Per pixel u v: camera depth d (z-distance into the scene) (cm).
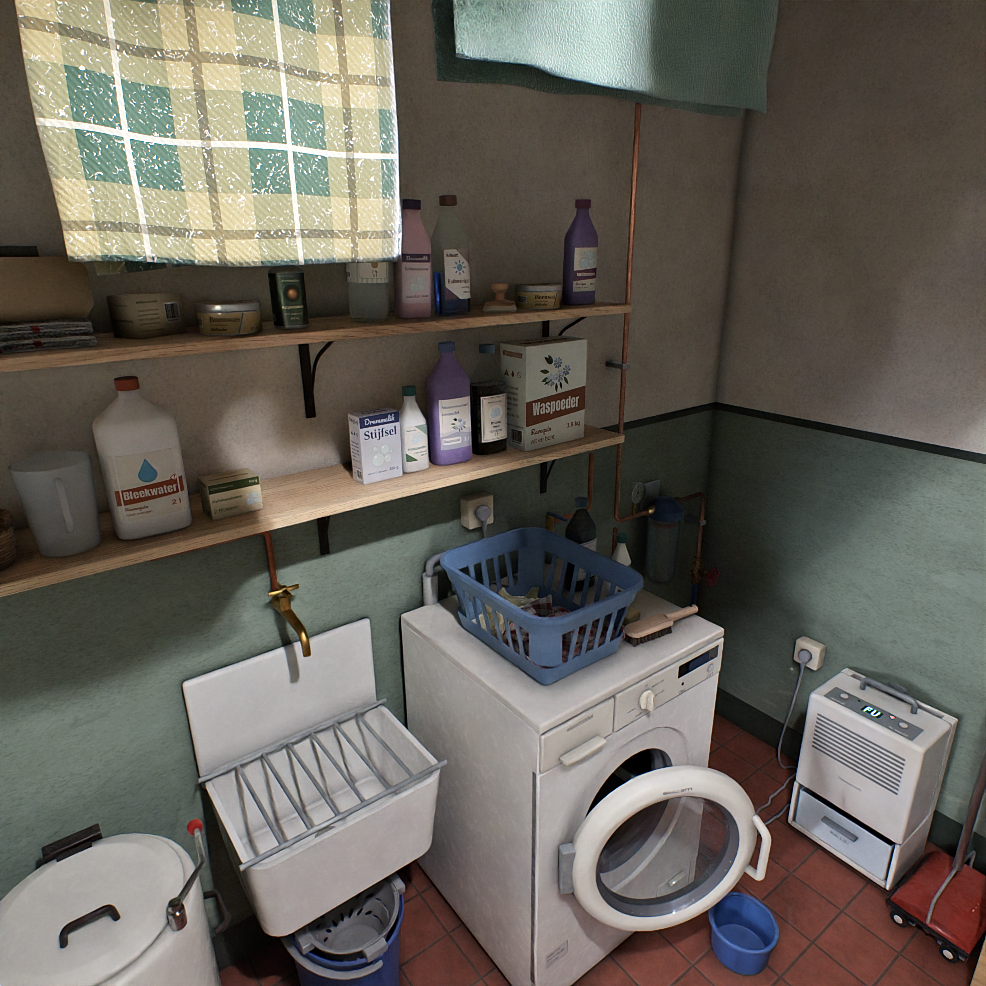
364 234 55.9
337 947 165.3
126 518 116.4
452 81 61.9
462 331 168.7
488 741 153.1
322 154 52.2
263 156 49.0
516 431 166.5
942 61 167.1
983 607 185.2
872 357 194.3
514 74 64.1
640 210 193.7
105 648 137.9
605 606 145.0
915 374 186.4
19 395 118.2
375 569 172.0
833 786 200.8
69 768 140.0
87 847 134.4
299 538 157.1
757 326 220.4
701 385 231.8
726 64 75.2
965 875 191.1
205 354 134.4
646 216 195.7
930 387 184.1
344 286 147.7
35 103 41.4
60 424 123.0
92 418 125.7
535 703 141.5
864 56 180.2
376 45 52.1
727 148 208.3
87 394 124.2
